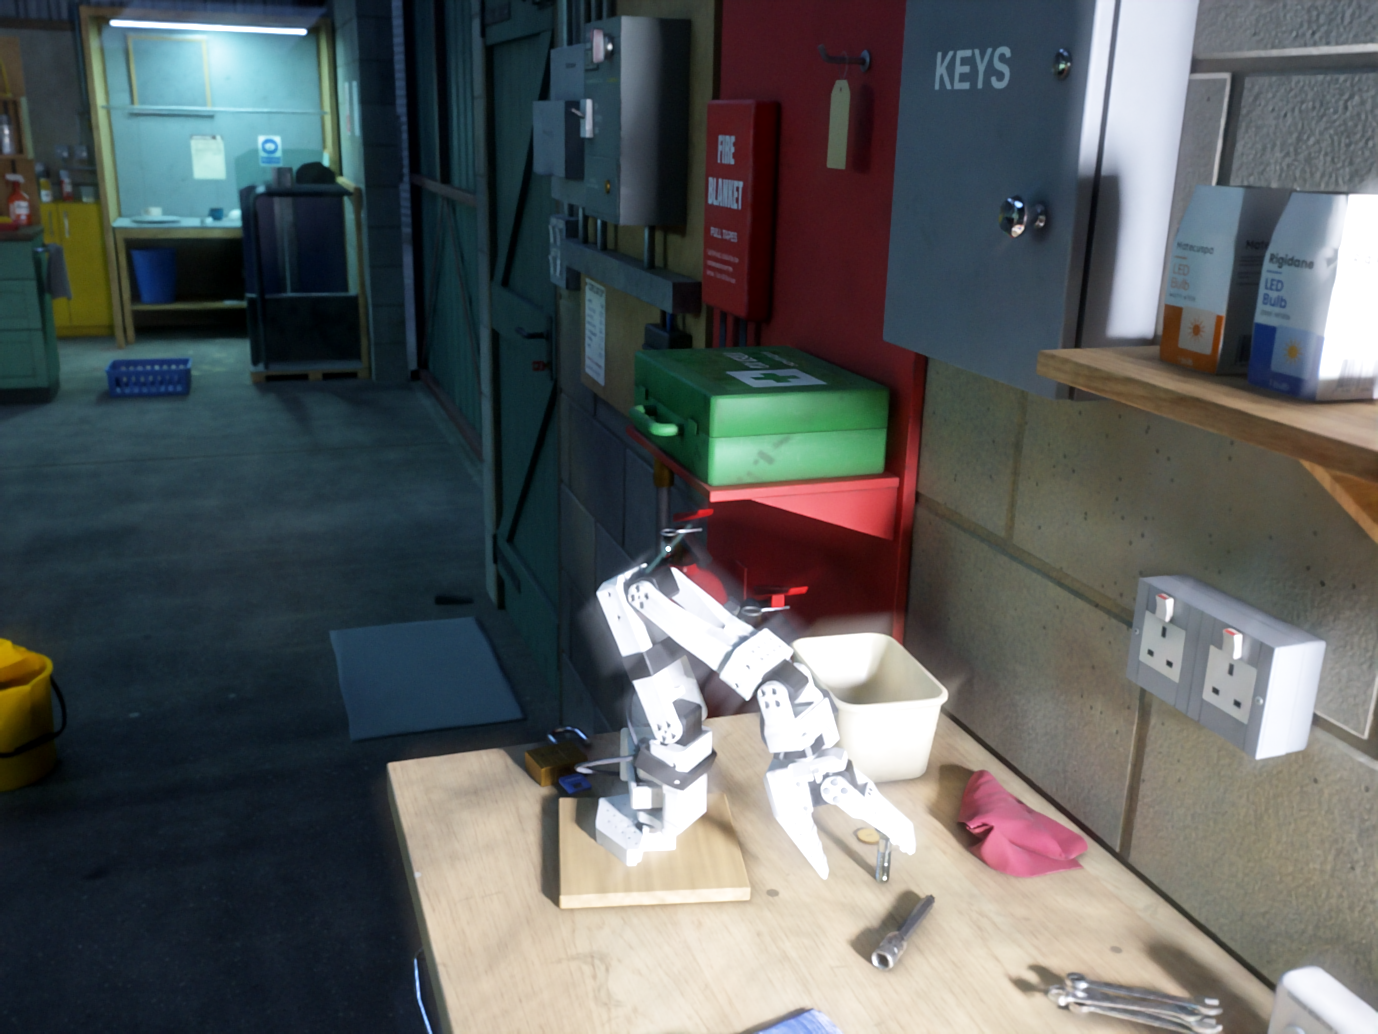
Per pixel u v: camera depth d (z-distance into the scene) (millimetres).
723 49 1829
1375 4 812
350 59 7355
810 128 1576
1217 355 830
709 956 982
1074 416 1142
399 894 2590
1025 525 1229
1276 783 945
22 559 4433
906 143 1209
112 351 8230
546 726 3322
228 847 2739
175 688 3481
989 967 978
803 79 1584
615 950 986
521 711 3390
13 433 6120
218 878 2627
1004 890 1078
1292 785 930
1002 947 1002
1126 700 1105
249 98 8929
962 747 1325
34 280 6534
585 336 2689
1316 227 748
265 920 2495
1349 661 872
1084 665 1158
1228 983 967
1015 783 1255
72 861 2672
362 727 3278
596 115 2071
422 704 3415
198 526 4834
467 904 1038
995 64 1059
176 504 5095
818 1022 906
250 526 4851
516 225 3428
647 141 1971
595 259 2378
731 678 991
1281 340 777
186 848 2731
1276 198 814
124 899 2549
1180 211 994
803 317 1639
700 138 1941
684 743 1048
